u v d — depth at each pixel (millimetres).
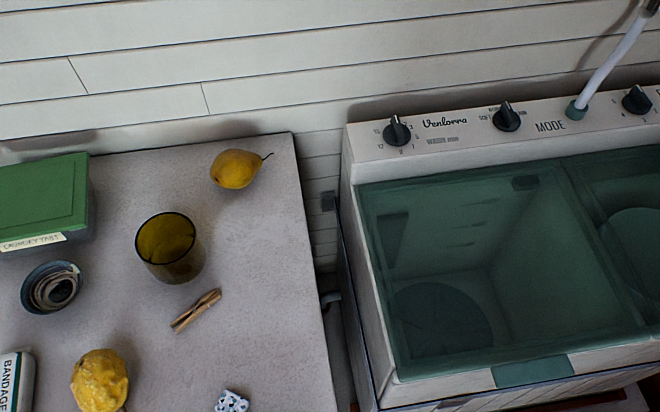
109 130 745
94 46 616
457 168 760
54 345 618
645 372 915
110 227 711
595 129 740
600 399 1110
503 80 797
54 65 630
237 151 714
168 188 748
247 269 675
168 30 614
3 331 628
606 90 859
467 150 725
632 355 731
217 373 599
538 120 750
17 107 678
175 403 581
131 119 733
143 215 722
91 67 642
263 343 619
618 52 682
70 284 651
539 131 738
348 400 1151
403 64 728
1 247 647
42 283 644
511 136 733
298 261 681
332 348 1217
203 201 735
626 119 751
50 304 635
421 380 624
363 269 738
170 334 626
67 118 711
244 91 722
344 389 1164
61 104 687
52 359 609
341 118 808
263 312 641
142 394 586
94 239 701
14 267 677
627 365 811
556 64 782
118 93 688
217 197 739
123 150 788
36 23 577
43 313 606
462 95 809
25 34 586
